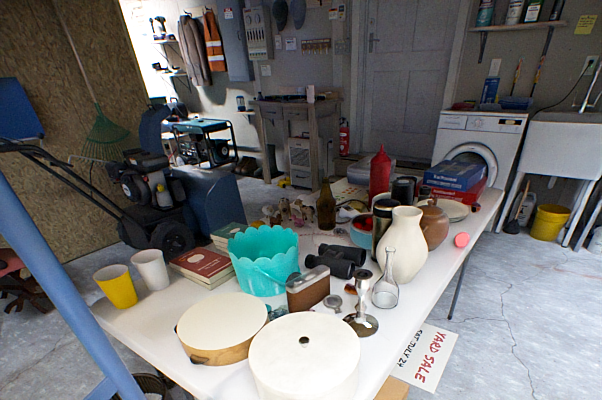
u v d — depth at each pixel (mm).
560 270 2226
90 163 2427
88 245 2601
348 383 517
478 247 2530
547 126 2142
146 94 2584
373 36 3055
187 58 4151
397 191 1015
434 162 2675
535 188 2856
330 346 548
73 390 1513
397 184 1006
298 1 3044
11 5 1856
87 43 2186
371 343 675
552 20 2171
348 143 3511
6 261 1837
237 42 3674
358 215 1063
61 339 1804
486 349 1646
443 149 2583
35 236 279
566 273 2193
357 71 3188
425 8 2736
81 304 341
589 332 1724
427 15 2753
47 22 1998
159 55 4611
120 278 748
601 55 2227
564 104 2464
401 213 796
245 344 628
